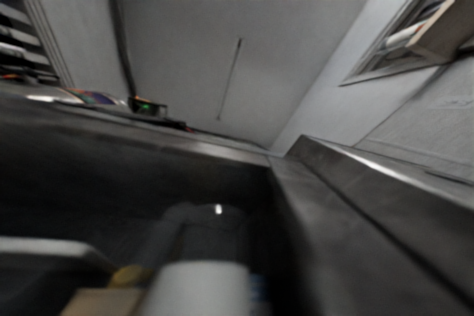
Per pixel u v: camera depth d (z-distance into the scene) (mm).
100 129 189
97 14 987
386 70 716
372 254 99
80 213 429
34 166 290
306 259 96
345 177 194
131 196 370
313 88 1457
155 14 1148
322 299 77
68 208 414
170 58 1351
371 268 87
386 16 862
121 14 1078
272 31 1222
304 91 1565
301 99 1623
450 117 449
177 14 1148
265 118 1787
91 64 1065
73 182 328
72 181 325
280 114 1751
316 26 1201
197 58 1352
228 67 1343
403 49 1312
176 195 368
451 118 446
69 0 832
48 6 764
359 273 82
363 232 120
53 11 787
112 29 1117
